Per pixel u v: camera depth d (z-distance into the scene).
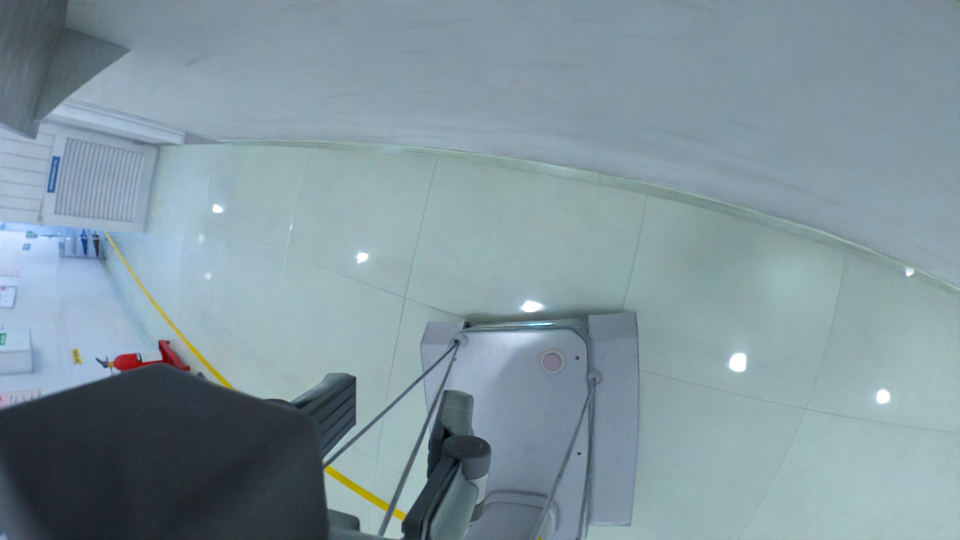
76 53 0.254
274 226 1.294
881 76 0.131
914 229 0.293
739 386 0.689
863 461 0.491
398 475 1.037
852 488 0.491
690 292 0.754
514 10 0.272
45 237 2.593
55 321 1.401
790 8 0.140
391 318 1.055
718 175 0.524
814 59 0.170
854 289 0.568
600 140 0.560
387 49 0.394
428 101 0.569
